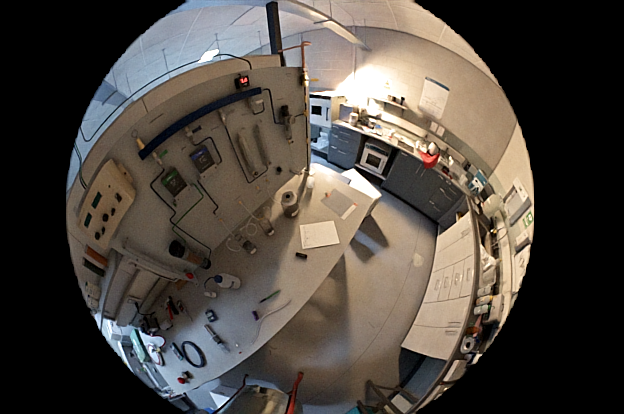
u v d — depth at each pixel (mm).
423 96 911
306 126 695
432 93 757
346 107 1628
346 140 1904
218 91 274
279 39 348
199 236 511
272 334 436
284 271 634
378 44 680
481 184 611
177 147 277
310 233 751
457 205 1052
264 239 747
